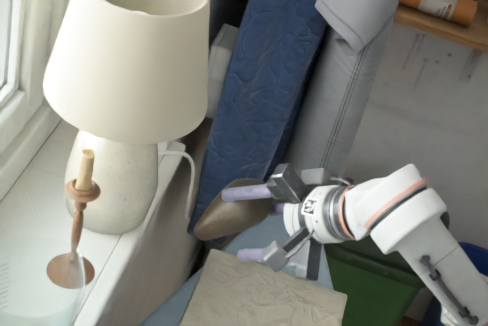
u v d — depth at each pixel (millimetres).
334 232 1036
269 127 1383
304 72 1345
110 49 954
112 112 987
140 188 1123
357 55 1296
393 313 2326
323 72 1375
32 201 1173
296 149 1473
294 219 1067
